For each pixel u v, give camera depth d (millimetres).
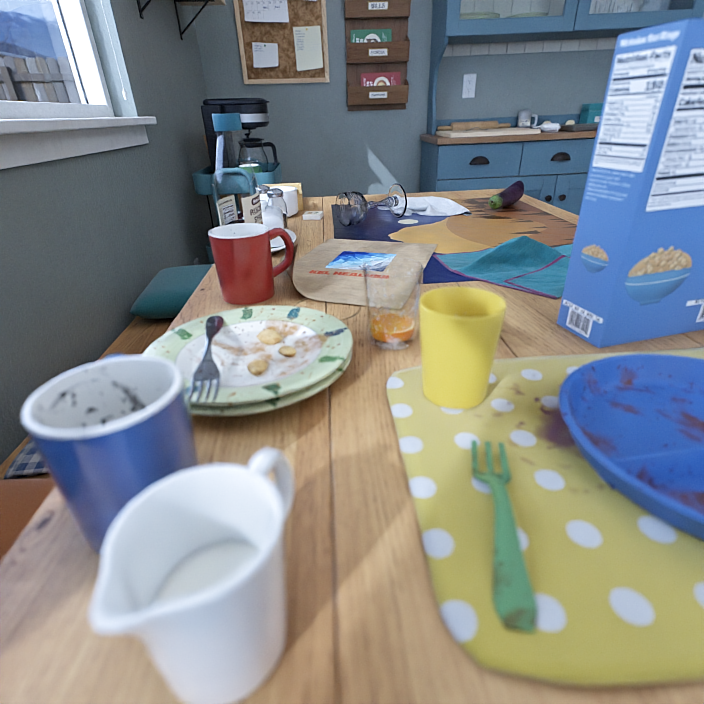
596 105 2495
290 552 271
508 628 224
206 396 366
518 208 1149
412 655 219
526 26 2138
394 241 901
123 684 213
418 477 318
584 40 2450
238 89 2456
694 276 475
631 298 465
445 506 294
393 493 310
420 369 450
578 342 498
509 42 2428
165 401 248
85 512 253
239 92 2463
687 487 299
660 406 379
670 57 368
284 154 2619
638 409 376
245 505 225
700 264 470
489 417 378
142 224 1489
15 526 549
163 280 1353
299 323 506
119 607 168
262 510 218
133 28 1532
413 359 475
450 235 930
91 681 214
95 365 287
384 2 2262
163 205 1692
